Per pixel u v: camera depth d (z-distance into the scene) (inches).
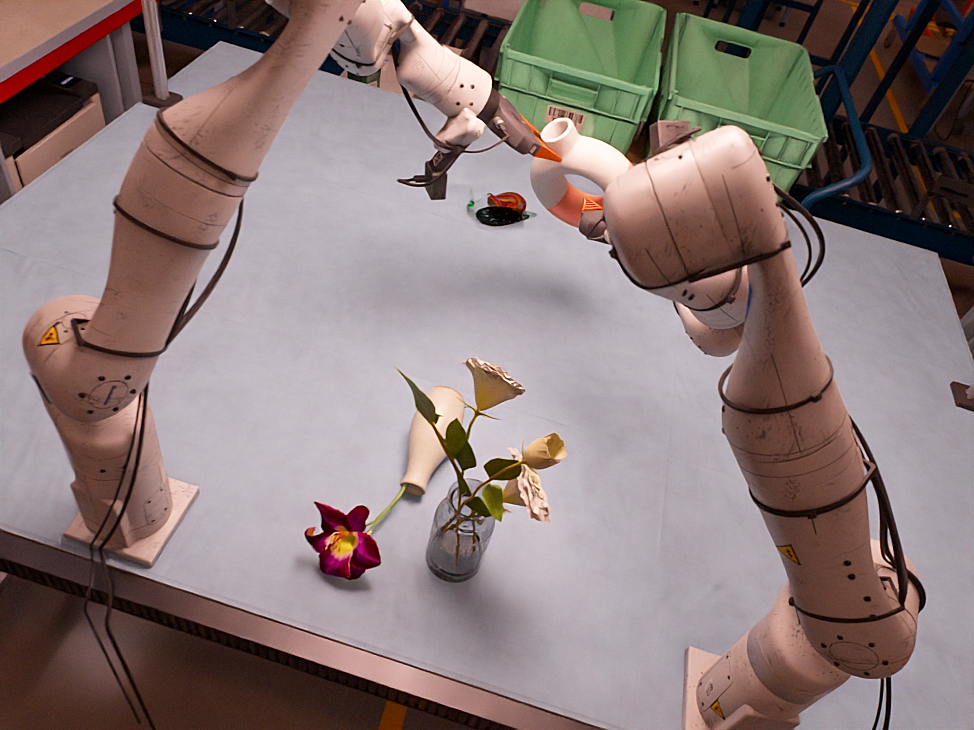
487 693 33.81
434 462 40.10
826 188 71.26
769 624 29.47
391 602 35.83
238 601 34.52
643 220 18.88
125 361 26.55
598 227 37.11
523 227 59.16
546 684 34.46
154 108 61.27
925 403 53.23
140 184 23.95
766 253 18.77
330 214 55.80
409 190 59.82
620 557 39.87
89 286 46.38
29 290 45.26
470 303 51.76
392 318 49.32
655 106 86.39
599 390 48.20
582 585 38.31
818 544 23.13
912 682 37.92
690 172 18.55
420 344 48.13
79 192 52.33
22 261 46.80
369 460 41.23
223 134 23.36
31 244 47.97
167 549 35.62
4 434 38.25
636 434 46.16
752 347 21.18
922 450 49.83
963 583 42.82
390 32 34.13
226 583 35.00
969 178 115.90
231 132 23.40
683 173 18.64
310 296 49.34
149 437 31.46
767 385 20.92
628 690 34.97
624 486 43.20
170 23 107.17
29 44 65.90
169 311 26.62
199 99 23.50
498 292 53.11
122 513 31.78
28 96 78.20
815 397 20.62
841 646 25.22
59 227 49.53
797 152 71.33
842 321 58.24
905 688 37.62
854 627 24.45
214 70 67.23
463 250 55.72
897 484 47.26
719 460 45.92
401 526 38.76
